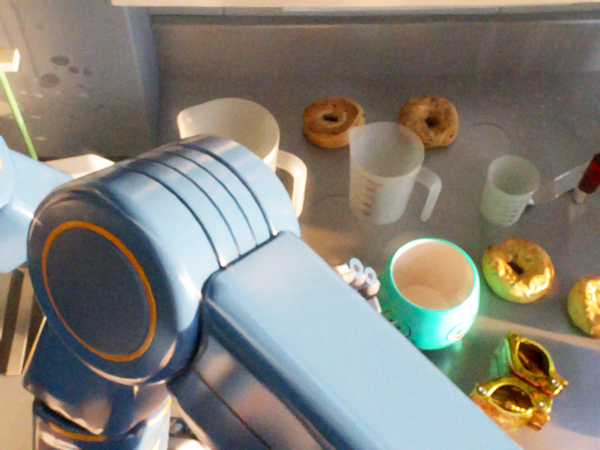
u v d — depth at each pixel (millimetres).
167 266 311
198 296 319
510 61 1240
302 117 1166
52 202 333
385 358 337
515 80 1252
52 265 343
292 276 344
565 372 973
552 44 1217
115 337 337
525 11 1189
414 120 1155
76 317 346
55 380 398
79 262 332
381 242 1068
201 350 326
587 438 928
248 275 331
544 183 1132
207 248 325
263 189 363
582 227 1097
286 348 314
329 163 1142
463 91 1234
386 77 1244
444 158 1156
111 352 343
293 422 312
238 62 1207
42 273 354
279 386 310
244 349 314
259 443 327
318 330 329
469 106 1217
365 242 1067
